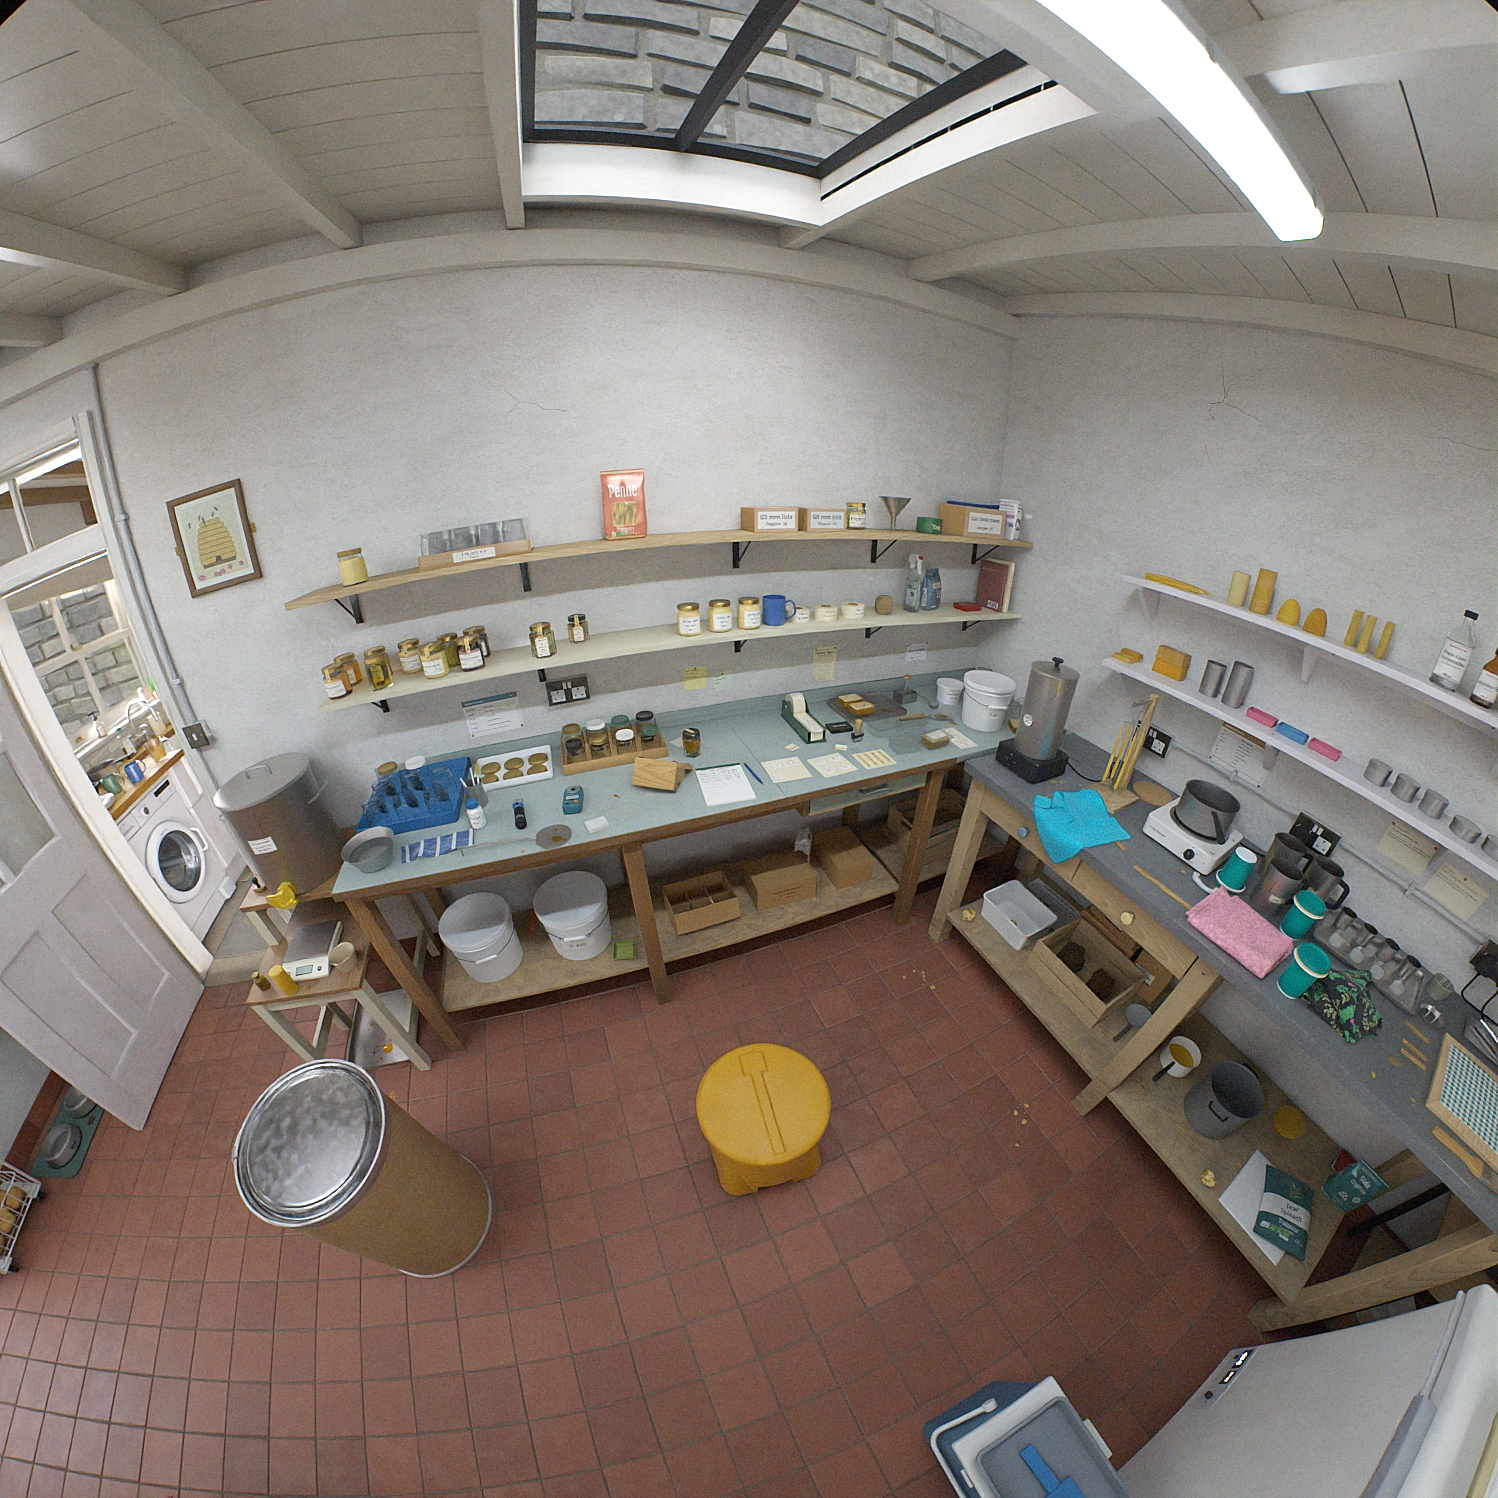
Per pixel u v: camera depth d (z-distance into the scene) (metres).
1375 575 0.739
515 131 0.461
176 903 1.656
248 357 0.788
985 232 0.938
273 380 0.857
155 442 0.758
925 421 1.659
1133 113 0.286
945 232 0.998
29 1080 0.760
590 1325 0.863
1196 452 1.110
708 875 2.048
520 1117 1.391
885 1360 0.791
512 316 1.052
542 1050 1.626
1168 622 1.388
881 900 2.323
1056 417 1.541
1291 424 0.813
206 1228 0.774
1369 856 0.857
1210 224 0.499
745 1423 0.668
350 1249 0.684
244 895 2.129
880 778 1.605
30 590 1.061
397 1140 0.826
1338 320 0.556
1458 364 0.361
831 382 1.476
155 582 0.933
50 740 0.954
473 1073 1.509
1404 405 0.525
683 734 1.666
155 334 0.593
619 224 0.998
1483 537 0.460
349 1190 0.664
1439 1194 0.471
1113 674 1.652
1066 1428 0.446
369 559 1.236
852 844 2.194
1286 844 1.050
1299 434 0.804
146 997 1.205
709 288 1.190
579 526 1.451
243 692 1.220
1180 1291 0.767
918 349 1.496
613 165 0.730
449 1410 0.596
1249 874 1.096
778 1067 1.242
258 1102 0.758
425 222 0.804
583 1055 1.623
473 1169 1.163
